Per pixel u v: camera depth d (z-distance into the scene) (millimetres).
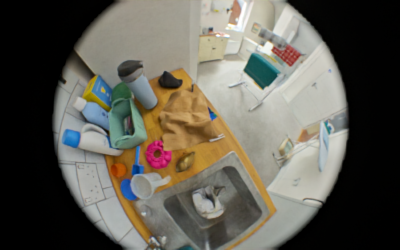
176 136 336
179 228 198
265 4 779
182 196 391
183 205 366
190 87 478
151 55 357
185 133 370
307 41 906
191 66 584
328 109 727
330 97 615
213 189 411
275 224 157
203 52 1719
